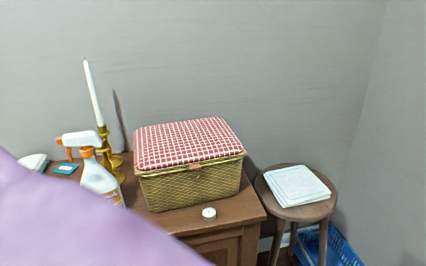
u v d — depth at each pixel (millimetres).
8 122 878
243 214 712
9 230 154
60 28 779
